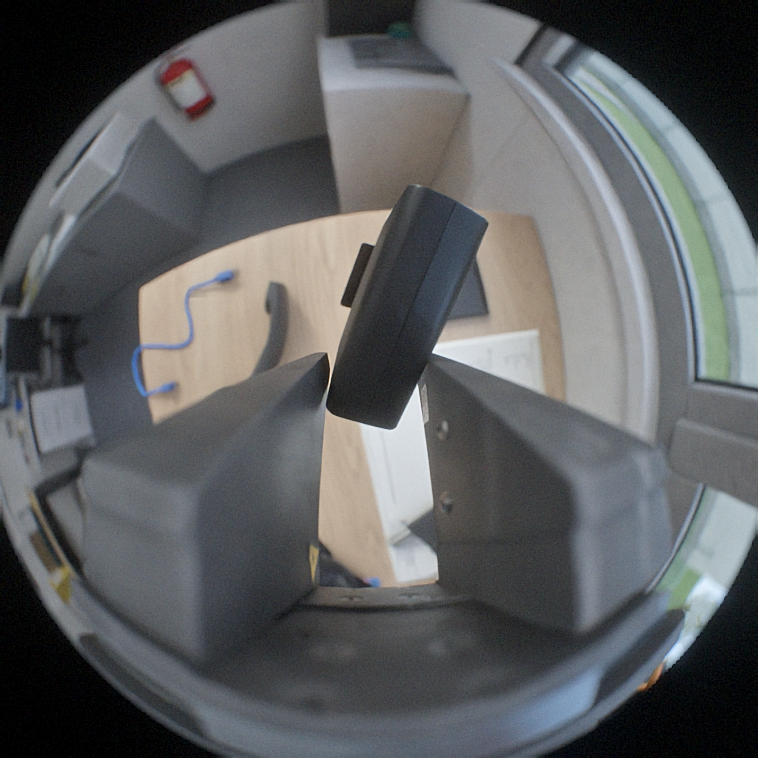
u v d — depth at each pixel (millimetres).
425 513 332
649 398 174
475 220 61
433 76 242
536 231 319
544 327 339
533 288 331
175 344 304
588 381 301
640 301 159
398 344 78
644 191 99
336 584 342
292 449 53
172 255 1006
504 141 277
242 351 315
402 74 239
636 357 179
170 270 1024
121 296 995
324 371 97
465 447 53
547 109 124
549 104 119
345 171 571
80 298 690
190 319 299
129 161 279
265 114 624
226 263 296
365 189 689
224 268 297
